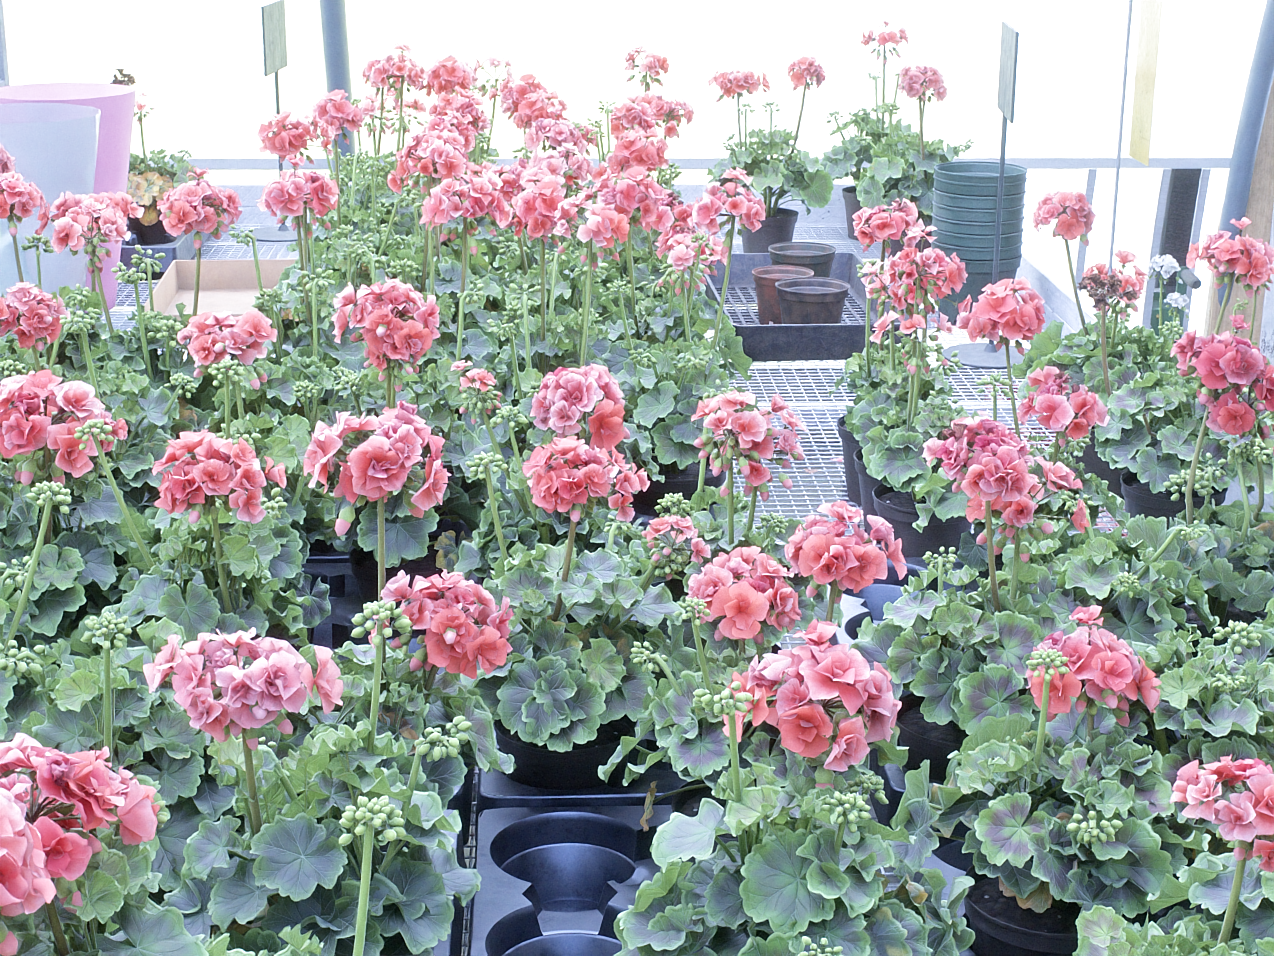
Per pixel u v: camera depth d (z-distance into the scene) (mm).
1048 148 5158
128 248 3603
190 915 1166
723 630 1447
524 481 1772
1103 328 2261
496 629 1434
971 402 2935
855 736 1188
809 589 1422
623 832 1531
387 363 1847
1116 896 1289
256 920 1181
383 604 1192
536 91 3334
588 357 2368
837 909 1144
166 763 1288
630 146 2741
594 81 5000
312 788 1177
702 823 1201
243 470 1483
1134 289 2342
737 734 1209
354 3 4843
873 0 4889
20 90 3415
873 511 2318
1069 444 1981
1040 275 3392
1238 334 5345
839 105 5066
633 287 2484
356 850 1175
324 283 2116
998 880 1402
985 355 3137
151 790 1056
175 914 1067
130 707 1297
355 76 4967
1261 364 1792
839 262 3626
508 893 1429
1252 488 2231
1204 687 1473
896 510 2158
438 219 2144
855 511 1411
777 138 3723
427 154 2343
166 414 1939
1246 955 1084
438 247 2501
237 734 1104
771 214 3808
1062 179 5215
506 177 2579
